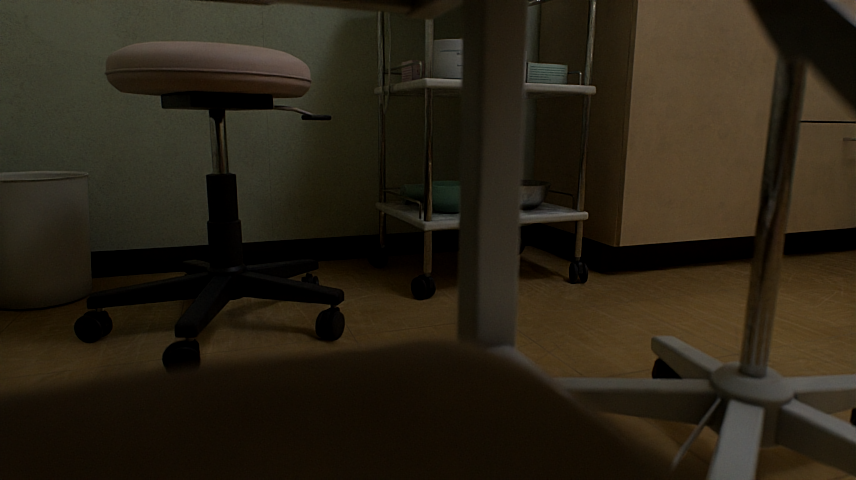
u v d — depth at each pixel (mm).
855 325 1121
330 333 997
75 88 1321
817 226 1671
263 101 975
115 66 868
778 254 566
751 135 1512
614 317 1153
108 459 149
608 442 153
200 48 846
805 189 1624
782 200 555
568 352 972
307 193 1556
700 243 1611
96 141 1356
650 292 1330
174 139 1414
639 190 1413
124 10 1326
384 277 1435
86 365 901
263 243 1532
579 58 1531
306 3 547
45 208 1131
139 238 1428
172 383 185
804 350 992
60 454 150
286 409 173
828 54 230
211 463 149
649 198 1429
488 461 150
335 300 1007
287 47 1468
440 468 148
